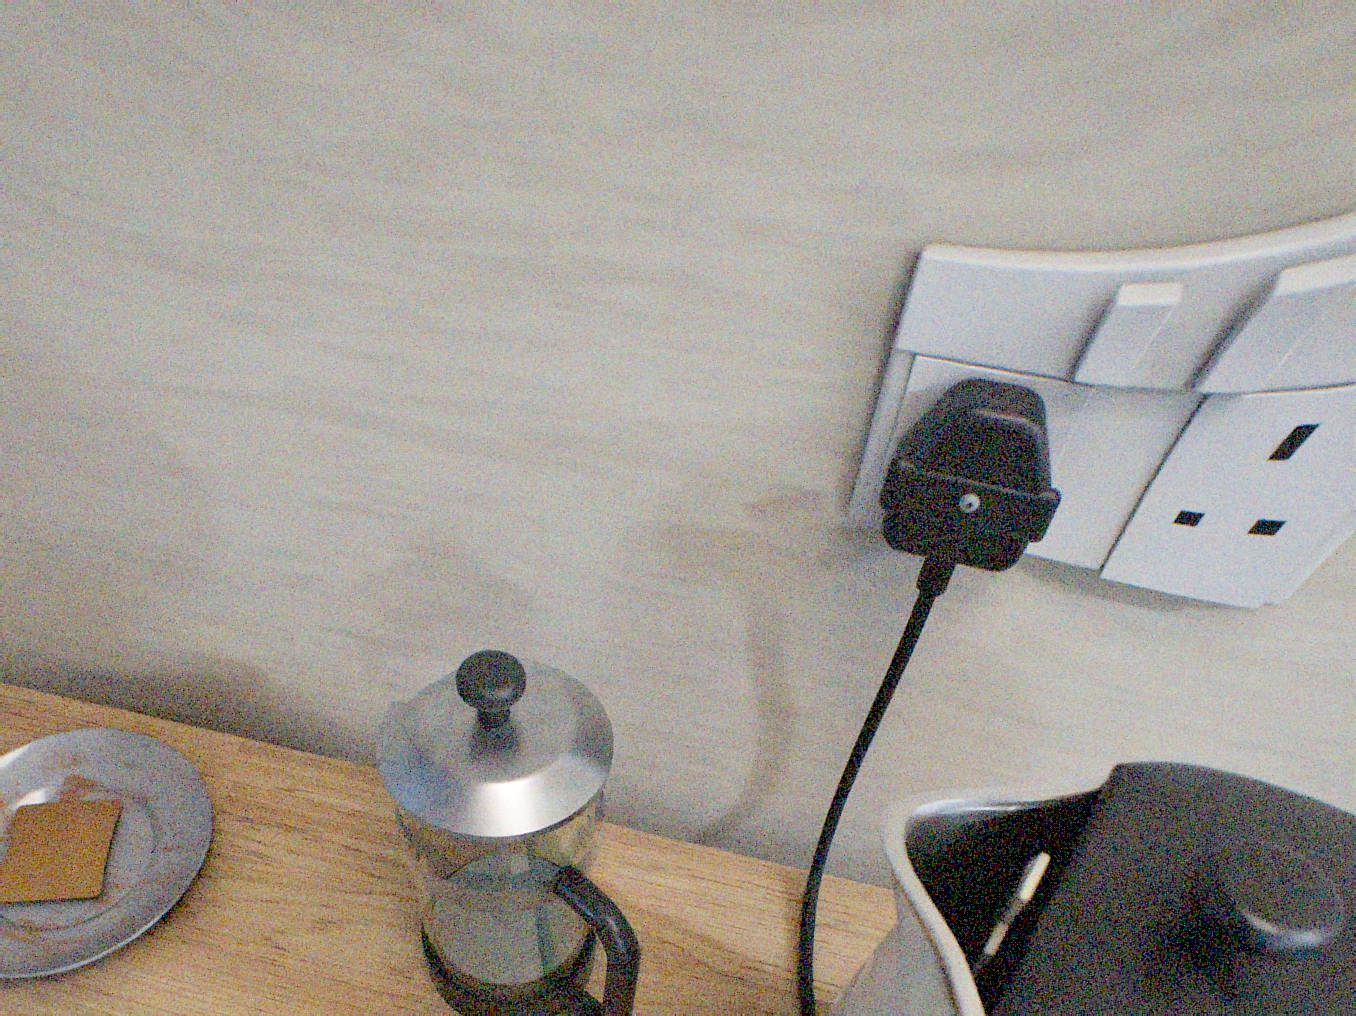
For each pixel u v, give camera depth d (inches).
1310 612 12.02
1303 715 13.20
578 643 16.06
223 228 11.86
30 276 13.24
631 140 9.90
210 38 10.54
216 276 12.38
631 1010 13.83
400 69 10.08
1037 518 10.75
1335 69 8.96
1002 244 9.76
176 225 12.02
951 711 15.03
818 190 9.80
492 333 12.07
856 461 12.14
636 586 14.77
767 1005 16.39
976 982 12.68
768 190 9.91
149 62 10.91
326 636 17.65
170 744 19.44
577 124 9.93
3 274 13.37
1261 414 10.14
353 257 11.69
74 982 16.42
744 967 16.80
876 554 13.16
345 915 17.26
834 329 10.86
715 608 14.69
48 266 13.03
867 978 9.24
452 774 11.48
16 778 18.28
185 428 14.58
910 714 15.31
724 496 13.10
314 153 10.89
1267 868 6.37
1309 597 11.88
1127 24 8.81
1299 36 8.86
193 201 11.73
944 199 9.60
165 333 13.28
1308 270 9.24
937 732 15.46
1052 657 13.66
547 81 9.76
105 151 11.69
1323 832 7.60
